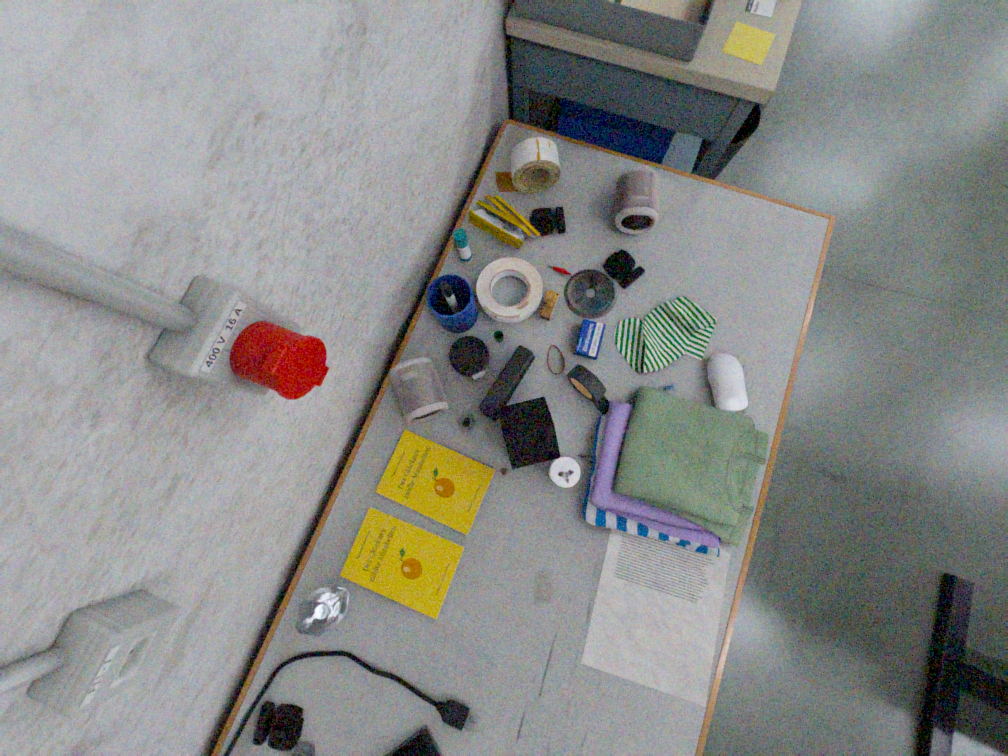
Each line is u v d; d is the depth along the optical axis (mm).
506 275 858
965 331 1558
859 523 1423
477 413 799
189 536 496
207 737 708
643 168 810
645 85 830
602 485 723
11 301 269
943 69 1818
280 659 716
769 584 1391
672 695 685
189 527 491
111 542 400
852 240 1655
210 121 348
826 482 1456
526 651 706
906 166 1720
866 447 1478
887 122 1769
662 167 906
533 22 792
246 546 616
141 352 361
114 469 376
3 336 271
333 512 768
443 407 743
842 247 1650
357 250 619
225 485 525
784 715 1307
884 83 1813
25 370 289
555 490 763
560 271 850
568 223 883
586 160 916
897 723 1293
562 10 755
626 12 719
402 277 794
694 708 680
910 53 1842
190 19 309
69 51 254
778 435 771
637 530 720
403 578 731
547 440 687
